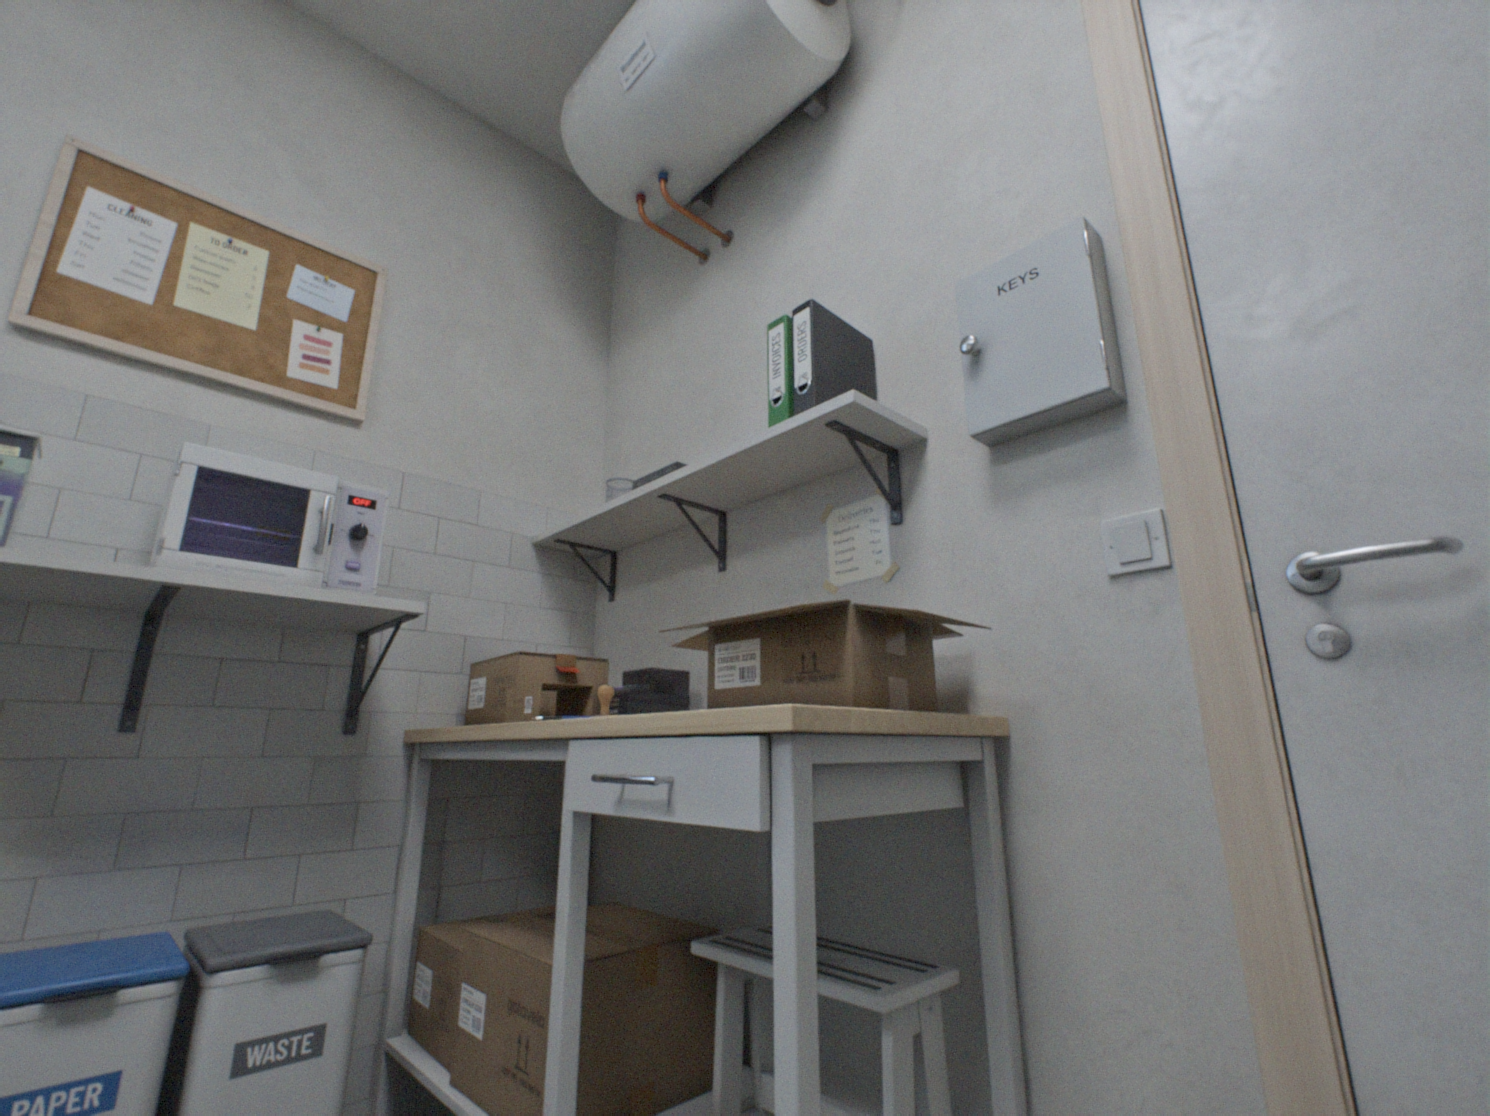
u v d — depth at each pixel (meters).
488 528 1.934
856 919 1.265
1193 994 0.888
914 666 1.043
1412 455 0.831
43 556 1.060
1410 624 0.805
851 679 0.933
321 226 1.794
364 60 1.961
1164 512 1.015
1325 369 0.907
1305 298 0.937
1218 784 0.901
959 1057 1.087
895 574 1.340
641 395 2.150
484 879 1.748
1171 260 1.062
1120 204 1.136
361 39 1.945
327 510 1.356
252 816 1.459
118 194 1.500
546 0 1.845
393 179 1.951
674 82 1.621
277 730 1.517
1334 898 0.810
